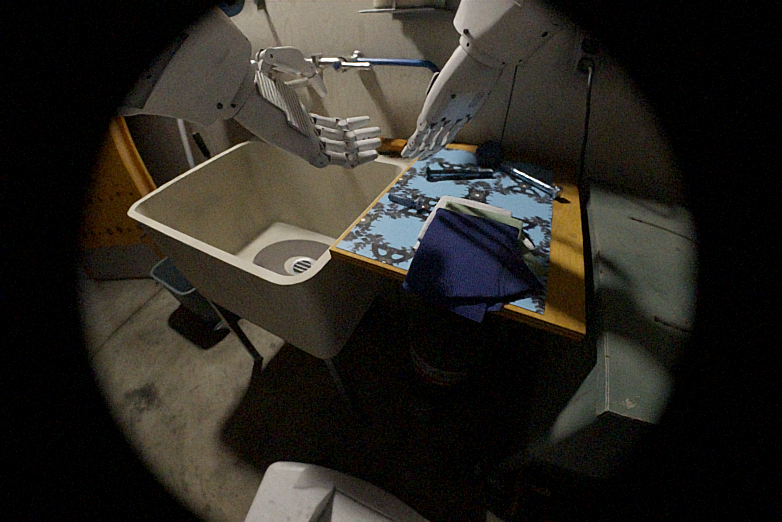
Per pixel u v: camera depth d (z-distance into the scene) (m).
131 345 1.285
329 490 0.633
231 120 1.014
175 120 1.171
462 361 0.790
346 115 0.795
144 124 1.319
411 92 0.671
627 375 0.248
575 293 0.335
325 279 0.481
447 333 0.843
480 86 0.272
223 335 1.336
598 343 0.294
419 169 0.585
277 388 1.145
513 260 0.357
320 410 1.079
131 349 1.268
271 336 1.330
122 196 1.198
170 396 1.105
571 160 0.604
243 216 0.943
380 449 0.973
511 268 0.348
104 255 1.467
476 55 0.232
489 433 0.862
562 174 0.566
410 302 1.277
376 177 0.751
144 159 1.585
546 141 0.604
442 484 0.882
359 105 0.756
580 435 0.303
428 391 1.000
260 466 0.927
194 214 0.779
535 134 0.606
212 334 1.341
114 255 1.473
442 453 0.955
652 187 0.545
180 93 0.166
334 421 1.048
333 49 0.675
